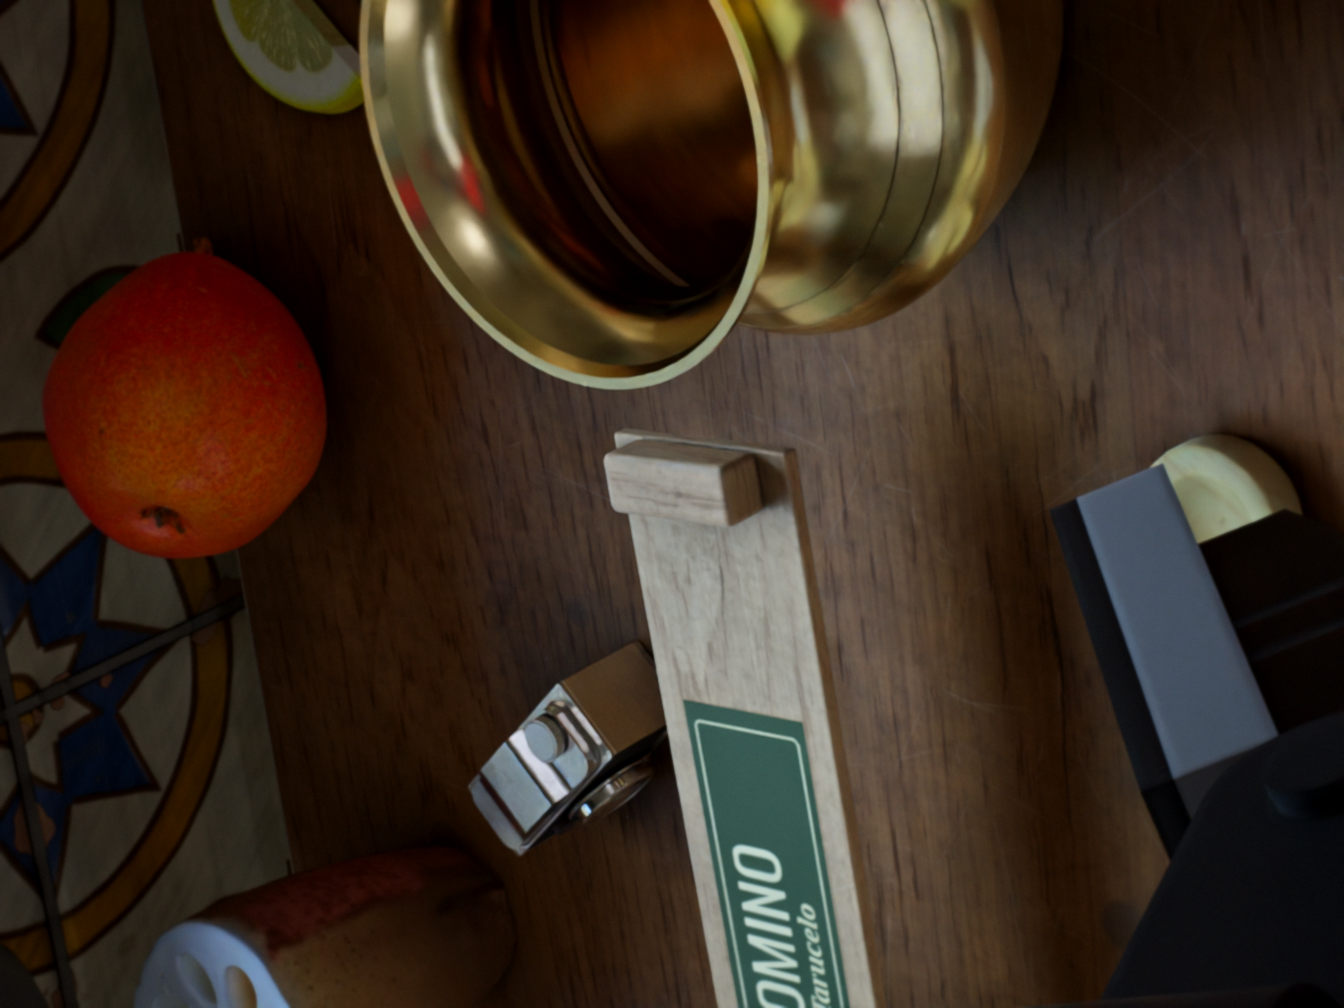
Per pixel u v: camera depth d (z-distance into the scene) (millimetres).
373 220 849
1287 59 648
